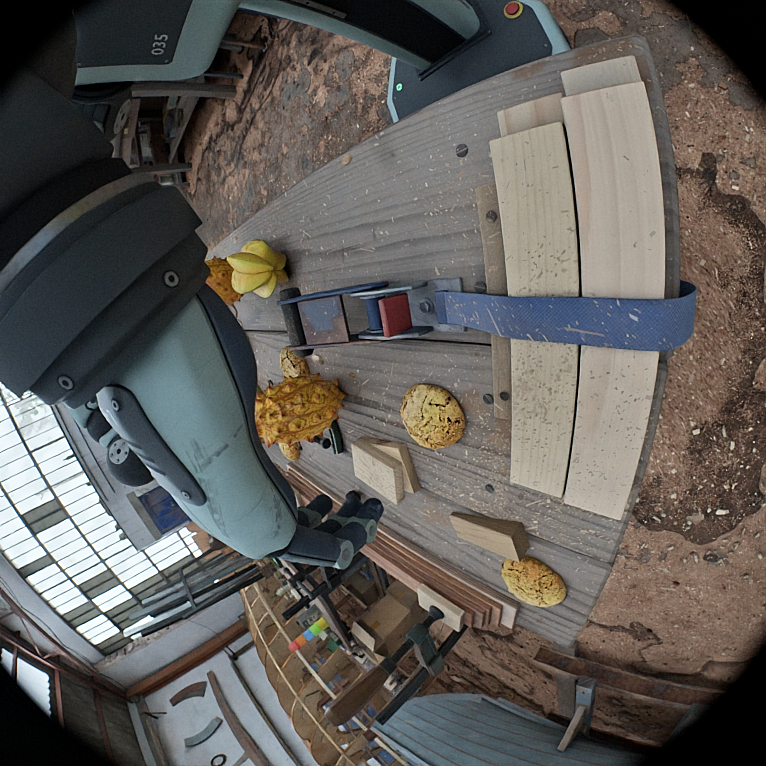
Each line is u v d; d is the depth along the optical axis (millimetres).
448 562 384
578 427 161
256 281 360
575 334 143
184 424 65
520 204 141
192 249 62
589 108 97
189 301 63
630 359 129
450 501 338
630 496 181
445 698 1593
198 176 2551
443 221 218
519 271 156
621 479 149
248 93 1536
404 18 418
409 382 311
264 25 1186
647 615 889
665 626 826
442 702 1557
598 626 1102
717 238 482
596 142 103
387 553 431
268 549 86
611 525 198
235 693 4588
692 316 118
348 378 389
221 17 210
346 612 4881
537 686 1621
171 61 244
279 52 1217
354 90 1045
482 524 289
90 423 300
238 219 2196
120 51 189
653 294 111
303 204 327
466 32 476
